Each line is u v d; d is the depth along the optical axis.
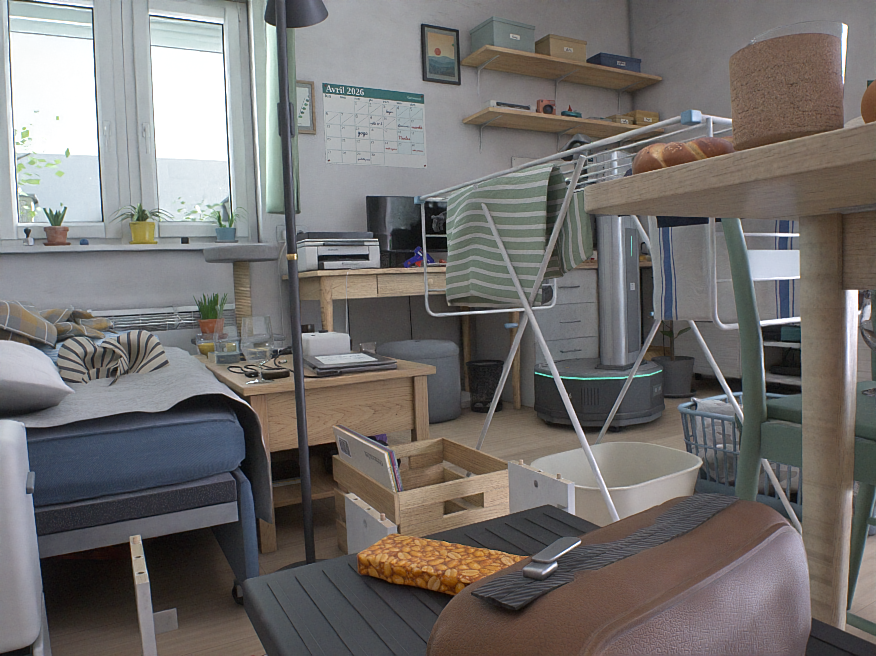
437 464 1.700
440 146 3.593
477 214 1.645
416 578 0.370
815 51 0.432
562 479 1.171
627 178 0.540
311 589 0.377
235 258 2.605
